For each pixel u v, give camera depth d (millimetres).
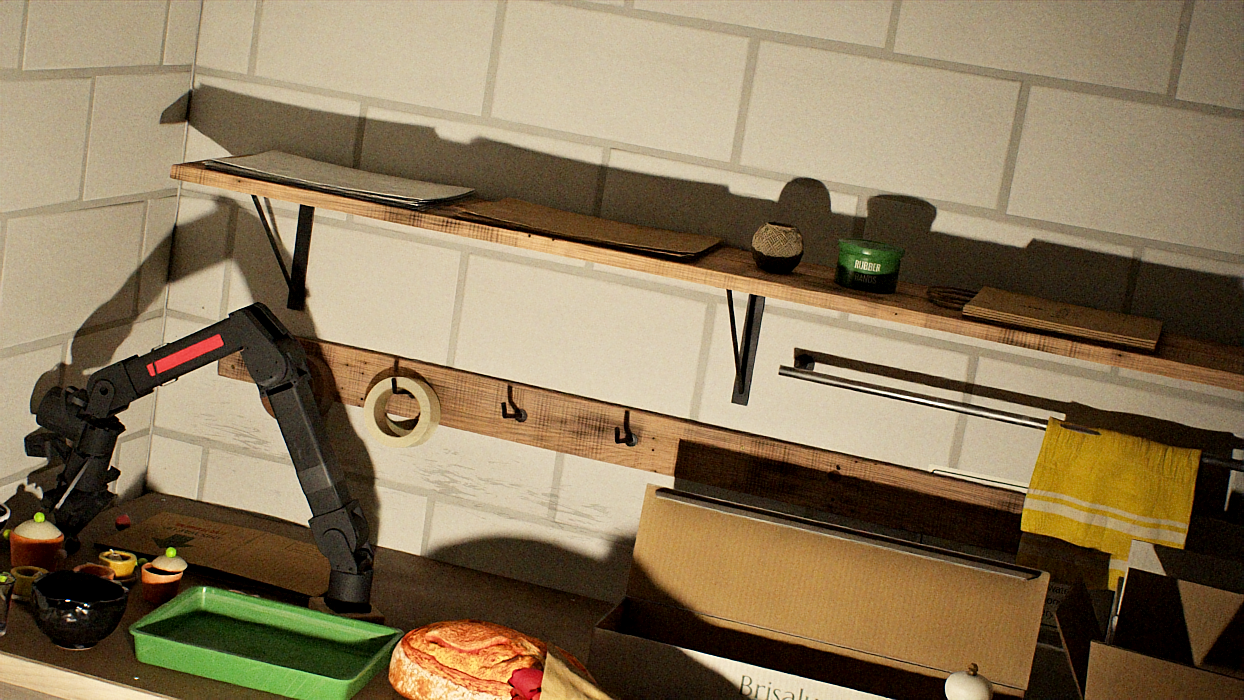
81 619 2760
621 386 3293
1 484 3129
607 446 3291
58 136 3087
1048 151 3058
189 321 3497
